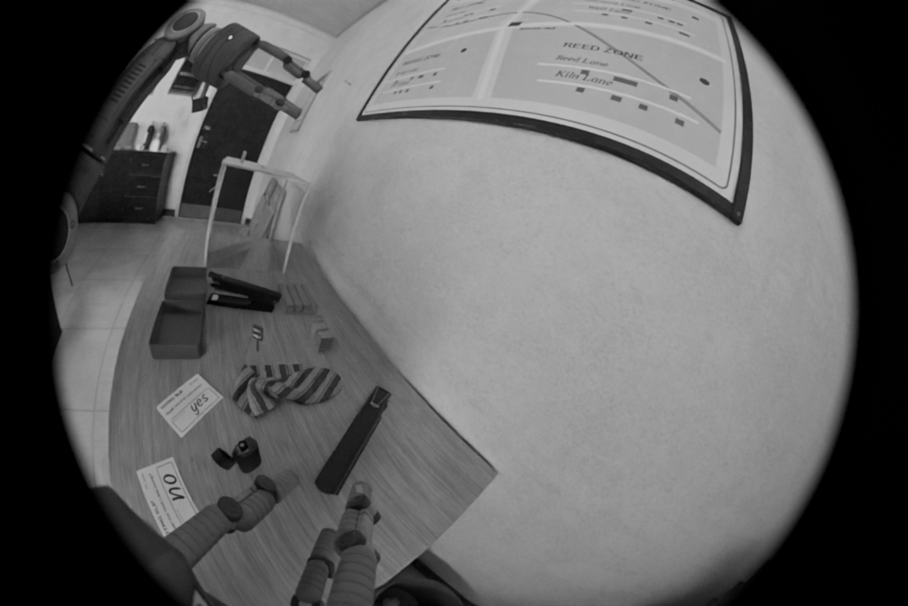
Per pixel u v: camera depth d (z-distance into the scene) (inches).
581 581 9.60
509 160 14.78
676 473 8.00
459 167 17.25
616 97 9.42
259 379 10.88
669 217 9.15
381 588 13.16
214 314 13.14
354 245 25.66
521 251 14.58
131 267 25.81
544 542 12.45
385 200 22.52
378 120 24.55
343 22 47.76
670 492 7.90
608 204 11.26
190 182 57.91
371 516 3.87
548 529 12.47
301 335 17.68
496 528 15.04
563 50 10.65
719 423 6.85
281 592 2.83
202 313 11.14
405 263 20.59
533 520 13.28
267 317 16.93
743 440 5.34
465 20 15.95
